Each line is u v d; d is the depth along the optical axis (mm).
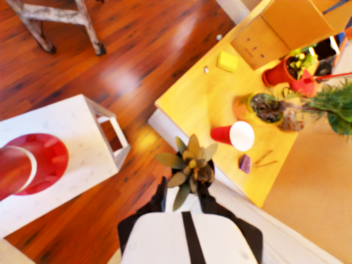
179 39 1316
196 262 68
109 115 793
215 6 1525
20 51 927
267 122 372
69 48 1019
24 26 957
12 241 771
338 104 204
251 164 393
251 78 477
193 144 178
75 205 879
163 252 78
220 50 456
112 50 1110
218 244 80
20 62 917
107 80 1061
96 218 900
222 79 439
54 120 402
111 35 1128
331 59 592
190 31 1369
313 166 387
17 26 945
